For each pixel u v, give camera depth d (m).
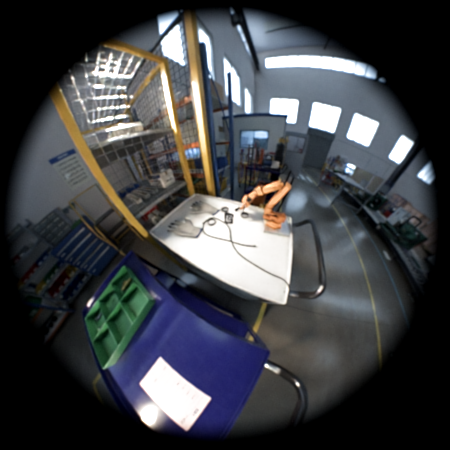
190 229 0.523
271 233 0.465
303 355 0.324
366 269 0.640
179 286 0.580
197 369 0.114
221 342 0.179
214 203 0.694
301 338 0.456
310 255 1.115
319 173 5.059
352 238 1.124
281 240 0.433
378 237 0.900
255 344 0.162
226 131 3.485
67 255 0.454
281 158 1.659
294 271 1.008
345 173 4.677
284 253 0.383
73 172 0.485
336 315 0.472
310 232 1.412
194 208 0.669
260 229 0.495
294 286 0.877
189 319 0.232
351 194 2.151
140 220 1.124
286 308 0.726
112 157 0.428
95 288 0.768
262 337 0.563
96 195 0.938
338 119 2.634
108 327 0.128
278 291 0.277
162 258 1.283
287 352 0.397
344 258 0.920
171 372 0.096
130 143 0.347
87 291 0.683
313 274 0.916
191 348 0.162
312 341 0.393
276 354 0.410
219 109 0.595
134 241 1.531
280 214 0.441
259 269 0.349
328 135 3.907
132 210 0.514
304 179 3.522
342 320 0.399
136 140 0.347
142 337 0.161
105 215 1.026
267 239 0.446
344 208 1.876
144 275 0.338
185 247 0.446
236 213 0.599
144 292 0.259
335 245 1.126
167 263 1.226
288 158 3.244
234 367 0.119
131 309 0.223
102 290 0.247
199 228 0.513
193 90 0.266
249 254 0.401
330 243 1.177
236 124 3.071
